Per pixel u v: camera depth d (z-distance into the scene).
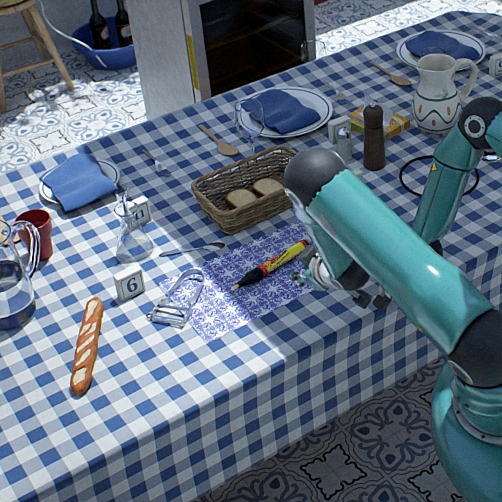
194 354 1.857
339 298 1.971
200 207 2.221
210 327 1.916
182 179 2.345
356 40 4.540
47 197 2.273
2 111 4.073
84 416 1.737
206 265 2.074
